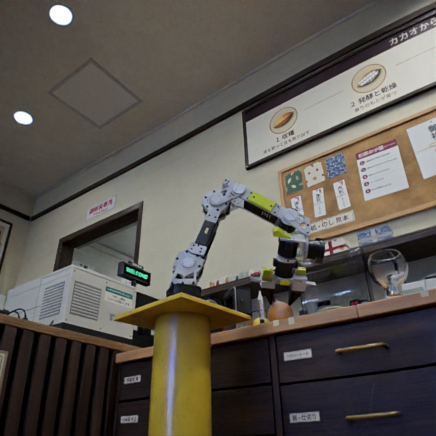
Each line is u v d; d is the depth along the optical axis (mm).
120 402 1503
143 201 2966
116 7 2383
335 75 2303
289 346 1178
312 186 2097
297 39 2582
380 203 1838
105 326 1639
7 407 1217
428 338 971
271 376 1181
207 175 2651
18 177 3813
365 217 1854
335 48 2407
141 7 2386
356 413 1001
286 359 1167
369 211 1854
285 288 1925
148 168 3100
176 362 1009
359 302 1235
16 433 1199
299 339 1168
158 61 2713
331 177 2049
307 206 2066
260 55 2681
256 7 2394
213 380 1286
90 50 2635
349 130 2113
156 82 2863
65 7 2368
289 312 1266
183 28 2507
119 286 1763
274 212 1270
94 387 1483
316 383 1090
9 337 1283
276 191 2243
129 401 1536
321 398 1067
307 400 1087
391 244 1543
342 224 1909
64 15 2412
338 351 1053
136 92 2939
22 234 3835
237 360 1262
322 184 2065
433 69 1937
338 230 1900
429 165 1769
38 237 3723
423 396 927
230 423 1194
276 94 2522
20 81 2842
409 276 1650
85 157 3568
